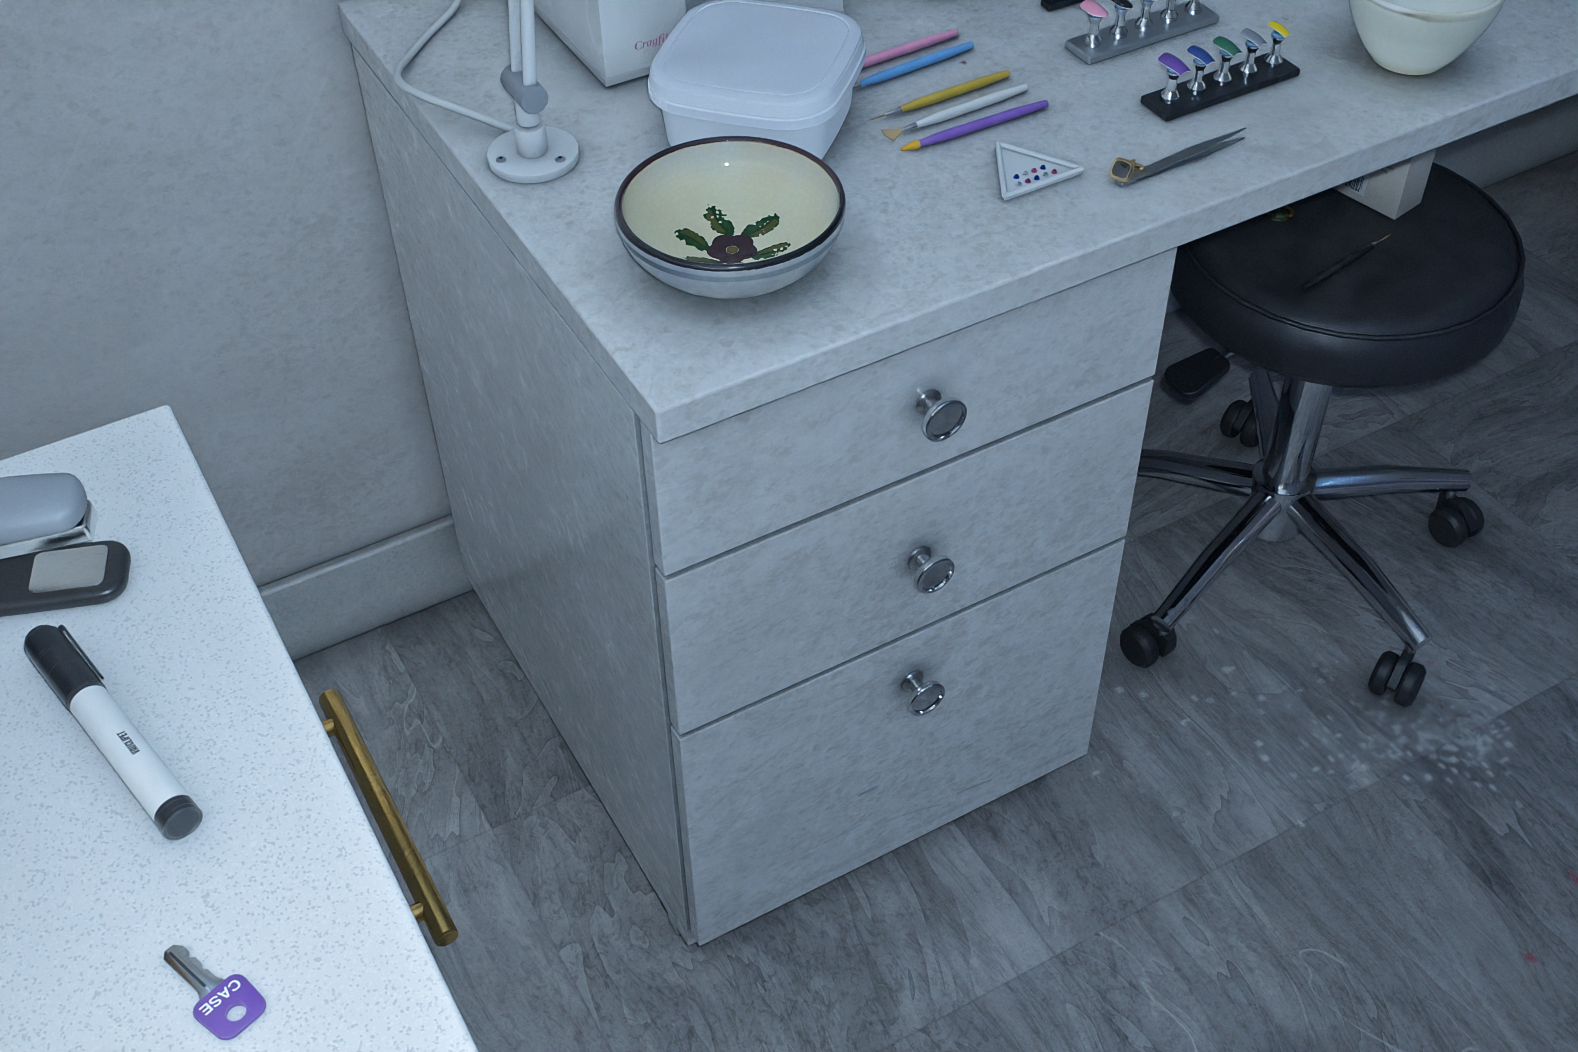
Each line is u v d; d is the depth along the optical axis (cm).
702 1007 164.7
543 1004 165.2
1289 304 163.2
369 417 181.5
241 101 152.3
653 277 120.6
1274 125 133.2
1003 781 169.4
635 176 120.8
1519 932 169.2
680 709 135.2
